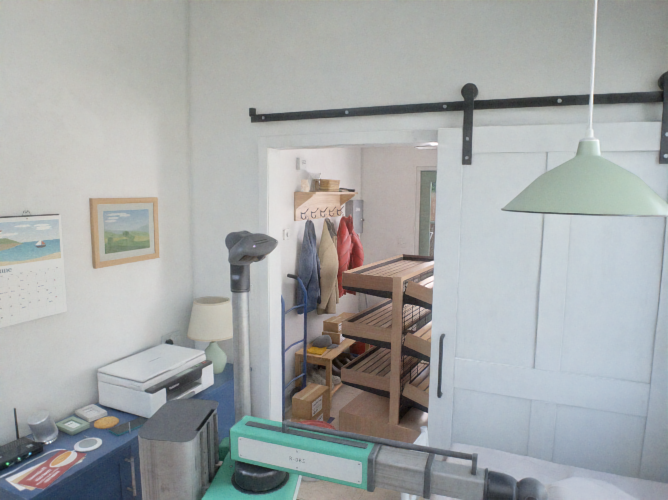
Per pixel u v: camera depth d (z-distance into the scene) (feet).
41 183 6.137
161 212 8.197
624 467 6.191
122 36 7.186
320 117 7.468
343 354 15.541
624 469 6.193
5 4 5.529
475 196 6.624
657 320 5.844
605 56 5.945
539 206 2.926
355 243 15.338
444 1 6.672
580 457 6.408
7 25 5.574
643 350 5.967
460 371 6.937
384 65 7.123
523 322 6.539
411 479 3.655
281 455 3.998
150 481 3.948
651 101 5.667
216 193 8.616
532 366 6.549
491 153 6.477
